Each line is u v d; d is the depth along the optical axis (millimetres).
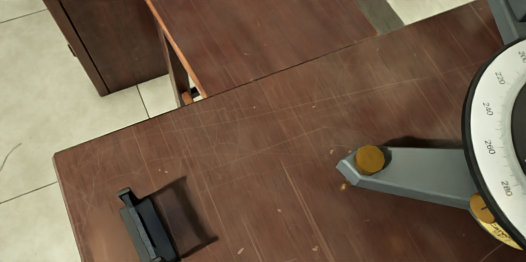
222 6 733
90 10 1002
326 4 749
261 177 371
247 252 346
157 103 1337
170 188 362
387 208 367
